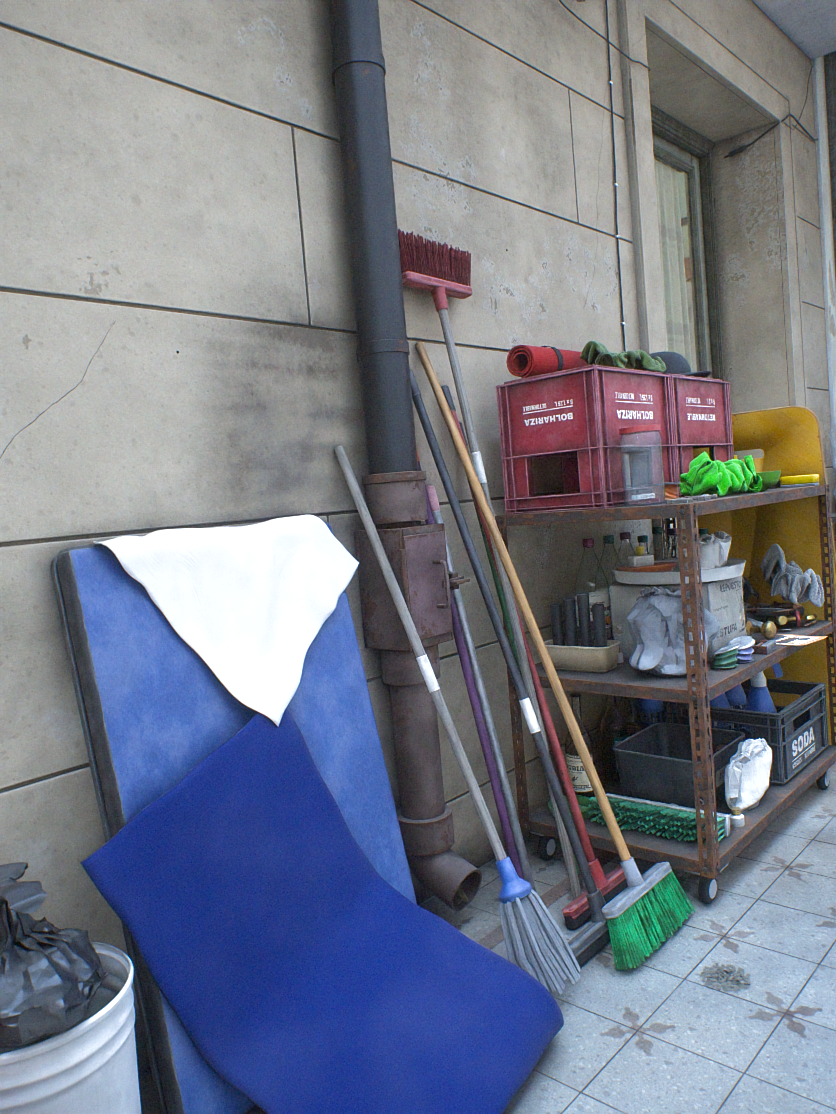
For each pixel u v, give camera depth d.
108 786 1.379
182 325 1.653
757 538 2.819
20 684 1.410
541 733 1.960
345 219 1.982
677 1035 1.543
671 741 2.563
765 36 4.047
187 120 1.671
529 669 2.072
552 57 2.657
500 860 1.724
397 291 1.917
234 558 1.601
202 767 1.431
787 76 4.265
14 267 1.417
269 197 1.818
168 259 1.633
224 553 1.593
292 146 1.869
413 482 1.924
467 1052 1.390
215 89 1.721
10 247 1.413
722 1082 1.415
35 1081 1.089
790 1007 1.596
